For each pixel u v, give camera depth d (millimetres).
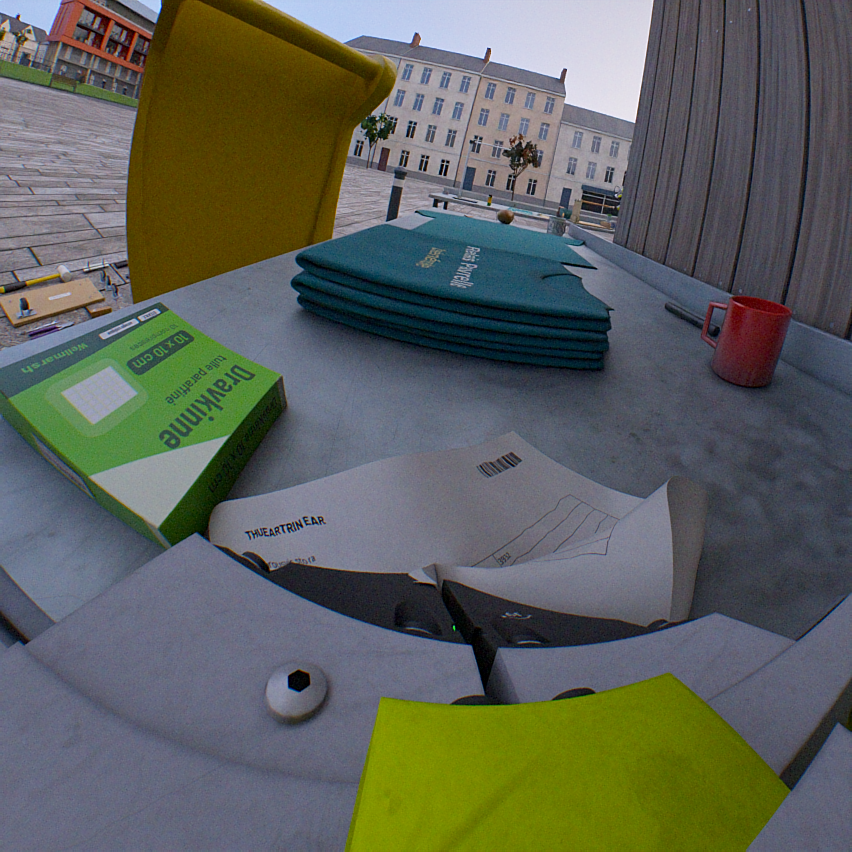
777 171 474
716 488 131
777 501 106
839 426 175
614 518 109
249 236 632
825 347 293
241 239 605
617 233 1097
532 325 288
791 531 75
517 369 266
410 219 980
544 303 315
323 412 129
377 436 132
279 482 59
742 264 508
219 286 184
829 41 383
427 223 964
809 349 315
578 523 103
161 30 229
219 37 438
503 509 96
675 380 288
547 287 386
